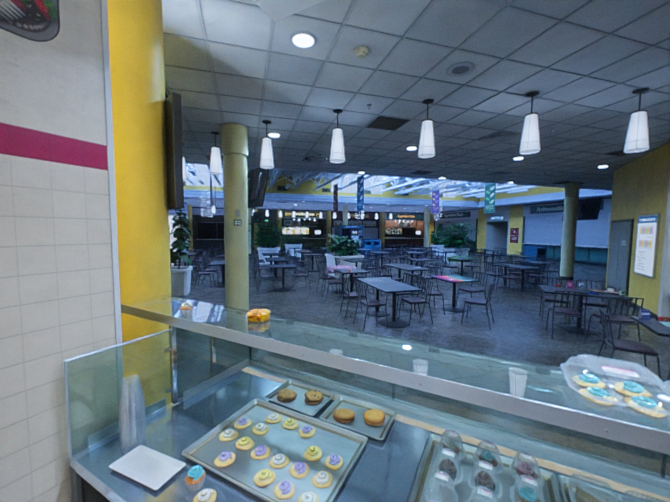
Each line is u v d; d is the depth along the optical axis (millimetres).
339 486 1075
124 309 1780
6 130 1060
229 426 1430
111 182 1351
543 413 795
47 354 1184
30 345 1139
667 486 1101
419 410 1533
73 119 1226
